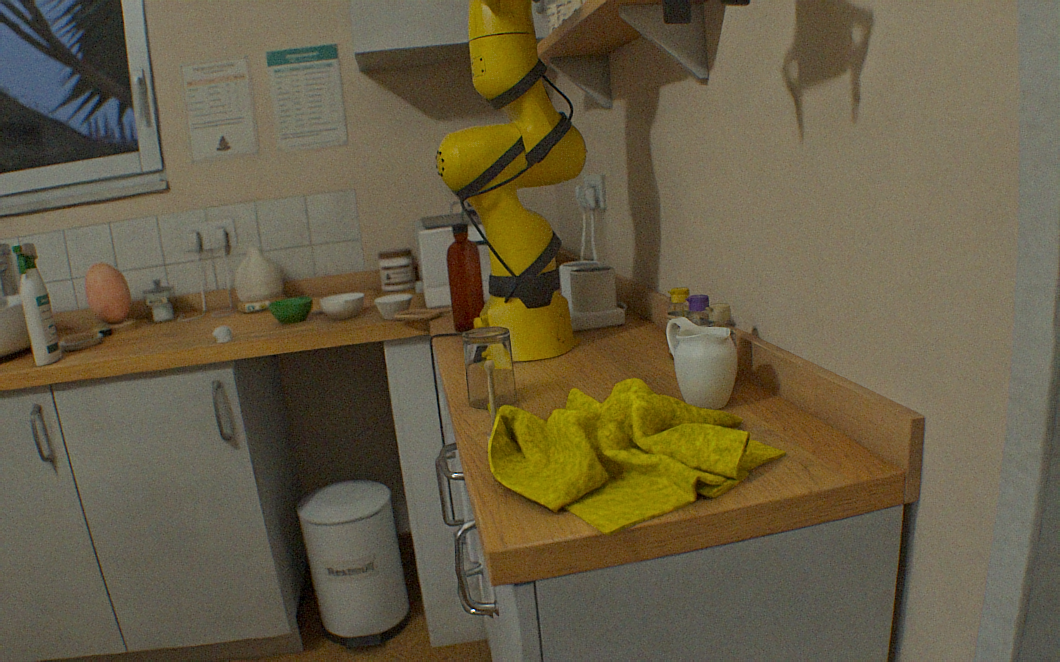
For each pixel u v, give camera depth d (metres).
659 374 1.105
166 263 2.113
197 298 2.137
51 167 2.073
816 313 0.882
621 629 0.683
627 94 1.472
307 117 2.095
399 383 1.737
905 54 0.643
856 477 0.702
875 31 0.680
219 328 1.653
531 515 0.698
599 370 1.155
